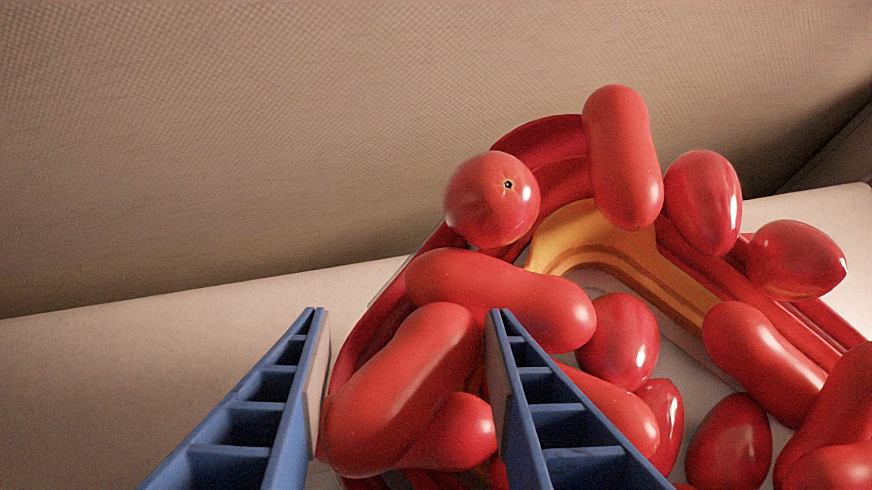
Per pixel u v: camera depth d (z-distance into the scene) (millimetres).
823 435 129
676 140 483
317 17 289
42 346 340
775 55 387
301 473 102
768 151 536
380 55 325
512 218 142
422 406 122
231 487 89
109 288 533
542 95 390
